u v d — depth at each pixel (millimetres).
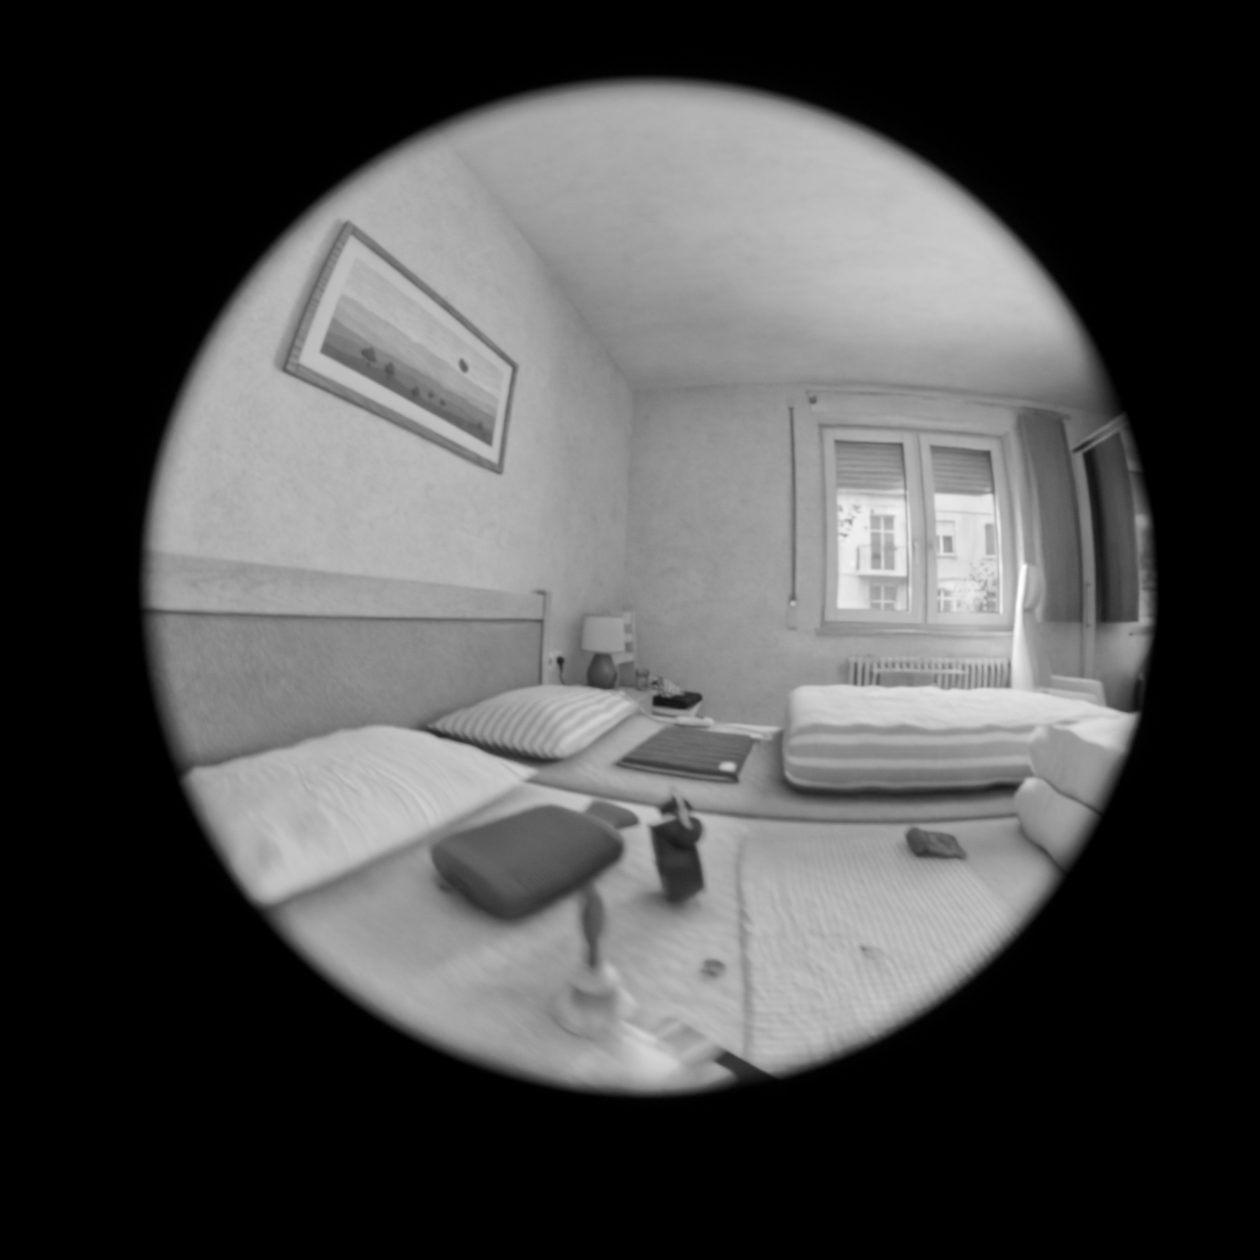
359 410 942
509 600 1590
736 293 1896
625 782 973
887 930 404
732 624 2753
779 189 1202
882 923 421
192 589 526
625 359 2621
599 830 609
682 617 2841
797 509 2690
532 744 1043
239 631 623
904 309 1768
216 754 544
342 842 442
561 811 656
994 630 2388
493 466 1512
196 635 531
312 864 383
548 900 468
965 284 1449
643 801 899
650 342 2413
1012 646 2235
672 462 2932
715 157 1088
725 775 996
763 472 2763
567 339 2015
